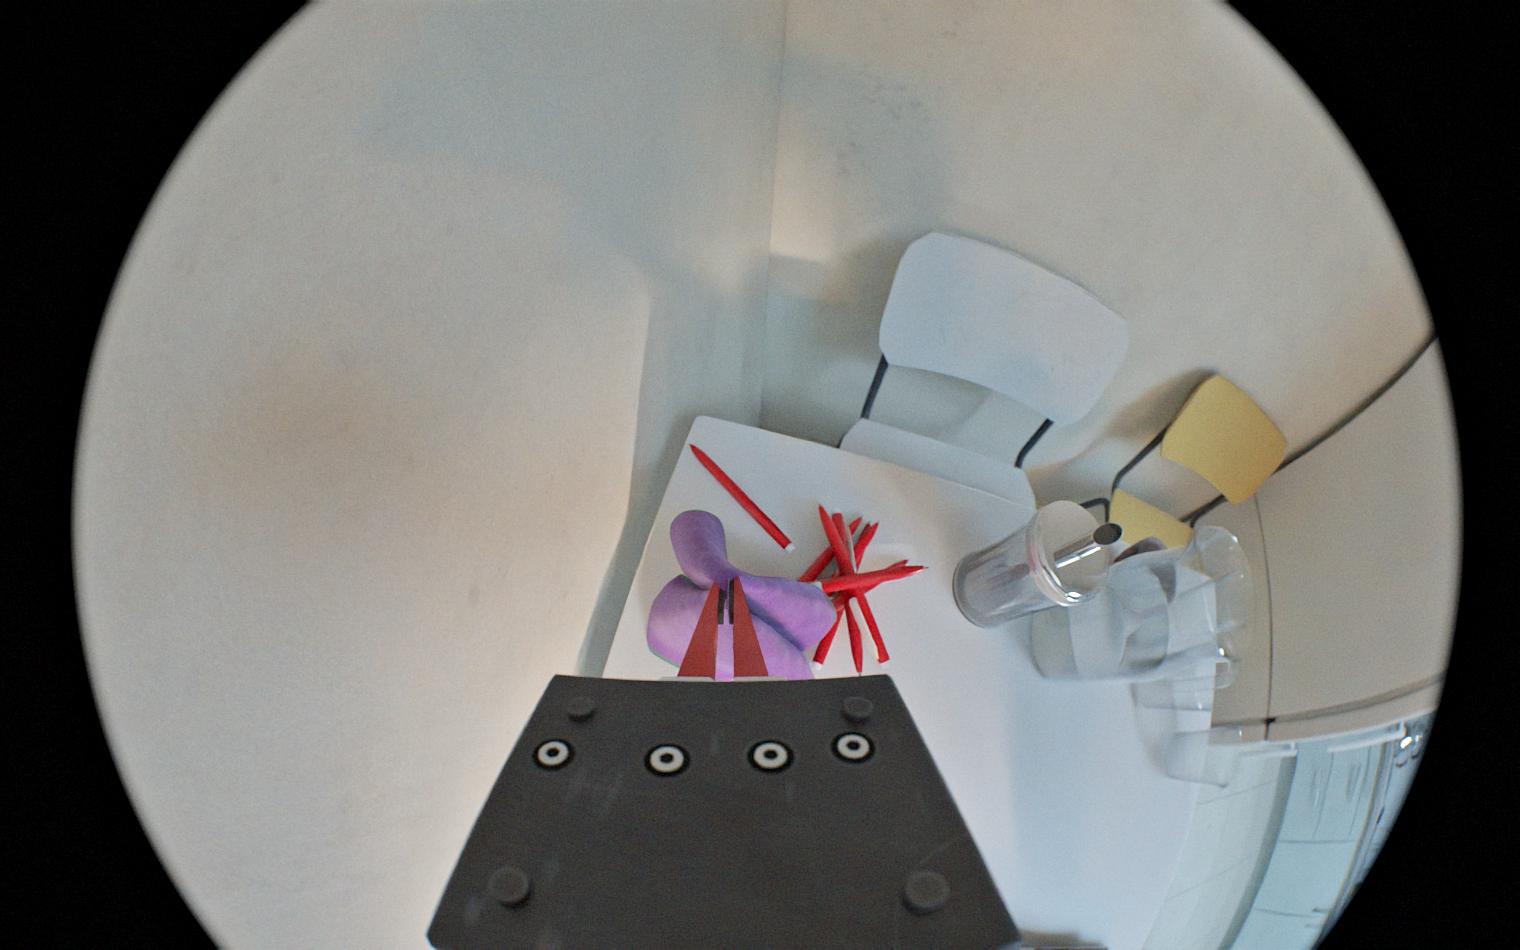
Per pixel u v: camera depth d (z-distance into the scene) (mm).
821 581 319
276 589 68
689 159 249
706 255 368
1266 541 524
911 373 823
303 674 78
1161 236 331
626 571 417
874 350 795
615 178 181
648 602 345
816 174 477
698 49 170
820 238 586
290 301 52
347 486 95
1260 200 155
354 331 80
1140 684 329
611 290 233
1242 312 328
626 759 64
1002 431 890
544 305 177
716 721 75
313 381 71
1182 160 208
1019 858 269
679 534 254
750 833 51
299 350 62
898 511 384
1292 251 165
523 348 174
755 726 74
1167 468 748
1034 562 242
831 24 249
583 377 239
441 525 151
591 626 355
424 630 147
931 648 342
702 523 255
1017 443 909
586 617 340
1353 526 238
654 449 407
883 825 52
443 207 92
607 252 210
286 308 51
